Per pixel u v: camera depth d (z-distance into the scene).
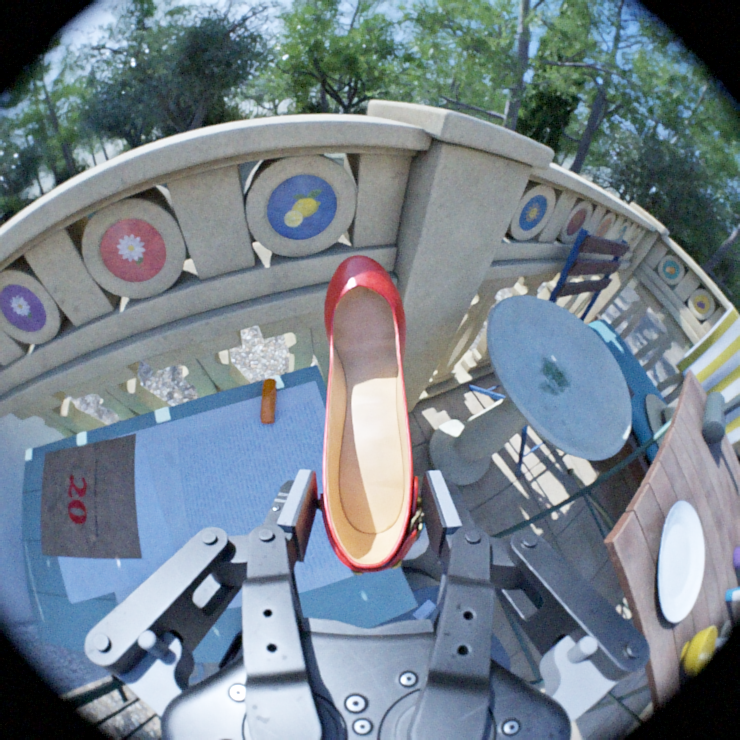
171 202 0.256
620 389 0.448
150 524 0.311
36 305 0.195
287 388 0.507
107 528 0.278
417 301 0.496
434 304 0.526
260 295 0.403
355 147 0.265
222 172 0.236
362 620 0.282
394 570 0.335
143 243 0.254
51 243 0.160
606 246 0.522
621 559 0.173
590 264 0.550
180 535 0.316
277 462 0.420
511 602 0.054
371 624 0.278
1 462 0.206
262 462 0.417
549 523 0.822
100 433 0.380
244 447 0.427
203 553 0.056
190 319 0.367
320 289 0.430
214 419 0.449
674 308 0.762
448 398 1.144
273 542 0.066
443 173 0.285
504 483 0.928
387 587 0.317
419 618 0.431
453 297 0.531
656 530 0.186
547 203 0.469
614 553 0.185
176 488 0.361
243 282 0.369
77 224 0.188
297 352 0.598
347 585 0.315
